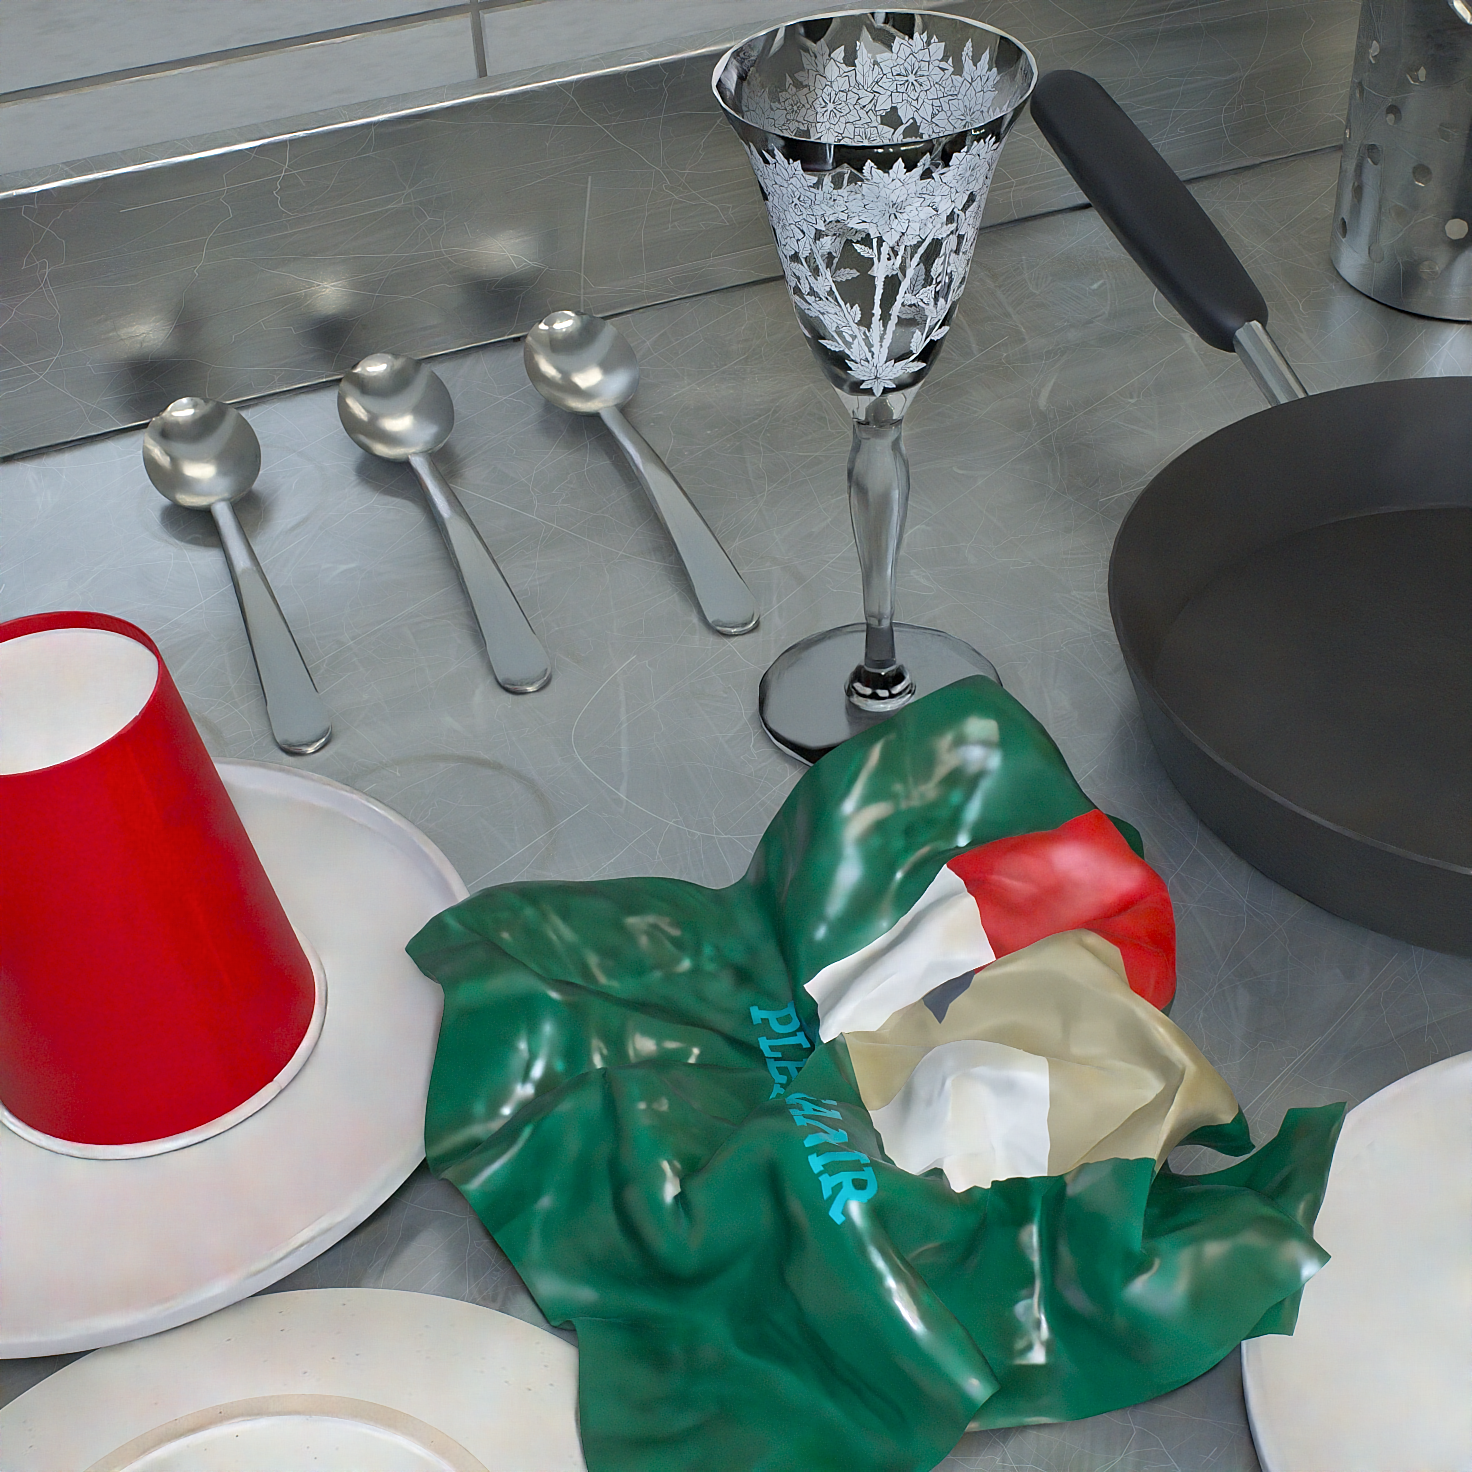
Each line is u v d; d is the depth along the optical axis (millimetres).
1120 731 669
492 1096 546
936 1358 448
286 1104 563
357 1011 586
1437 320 841
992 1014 527
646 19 835
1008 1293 499
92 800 497
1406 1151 530
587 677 701
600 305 868
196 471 796
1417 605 700
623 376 826
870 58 590
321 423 825
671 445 802
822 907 573
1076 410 806
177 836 517
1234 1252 474
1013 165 900
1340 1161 524
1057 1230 496
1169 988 547
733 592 723
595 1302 518
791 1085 517
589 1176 510
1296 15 907
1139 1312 471
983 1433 490
